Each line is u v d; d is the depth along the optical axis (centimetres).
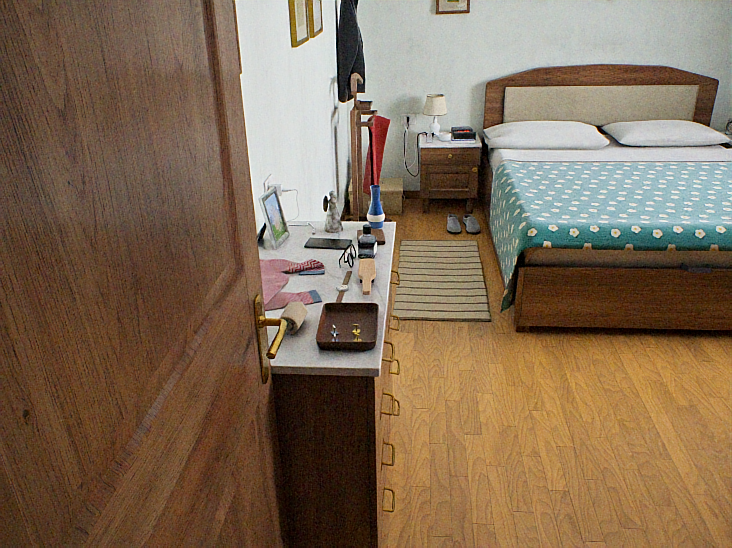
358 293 177.8
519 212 316.7
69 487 60.7
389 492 222.2
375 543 170.2
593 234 291.5
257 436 135.5
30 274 54.0
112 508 68.6
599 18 442.8
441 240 428.3
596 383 277.7
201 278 96.8
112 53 67.8
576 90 456.0
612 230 291.5
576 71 452.5
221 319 105.9
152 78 78.0
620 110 459.4
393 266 394.1
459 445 243.4
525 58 458.6
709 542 199.7
